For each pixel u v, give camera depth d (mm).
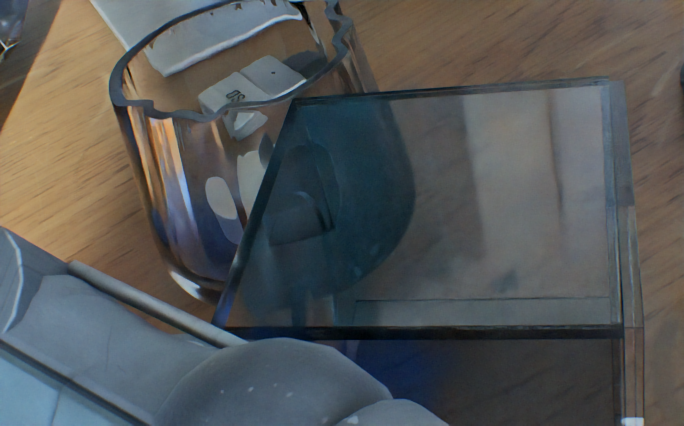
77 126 393
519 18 386
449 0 409
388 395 91
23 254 102
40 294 101
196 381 86
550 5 389
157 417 86
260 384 82
